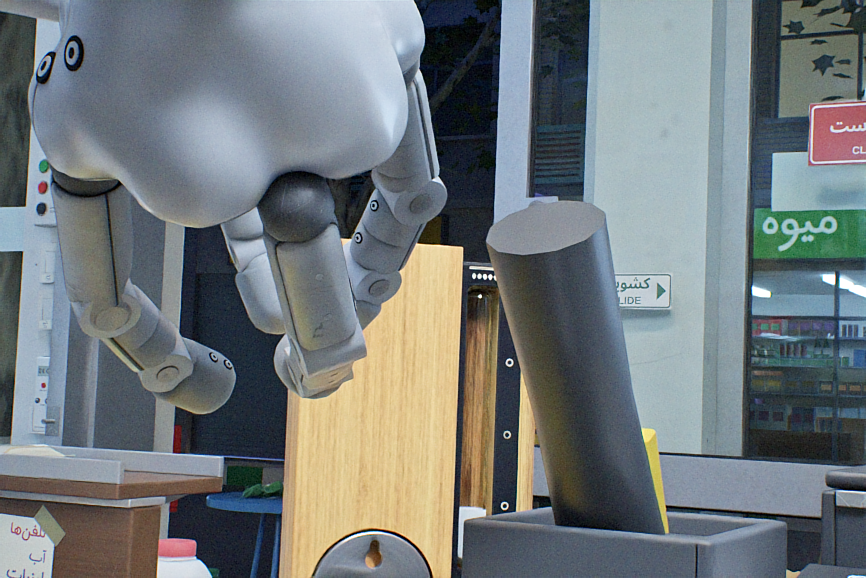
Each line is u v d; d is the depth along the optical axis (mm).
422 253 573
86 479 1078
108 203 367
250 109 329
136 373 3023
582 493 425
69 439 2862
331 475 556
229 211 337
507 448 635
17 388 3007
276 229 345
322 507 554
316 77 328
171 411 3179
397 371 567
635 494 427
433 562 566
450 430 572
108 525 1080
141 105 324
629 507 428
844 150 2190
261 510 4649
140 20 319
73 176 353
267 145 334
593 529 425
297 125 333
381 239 426
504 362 637
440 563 567
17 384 3008
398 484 564
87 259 379
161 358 417
